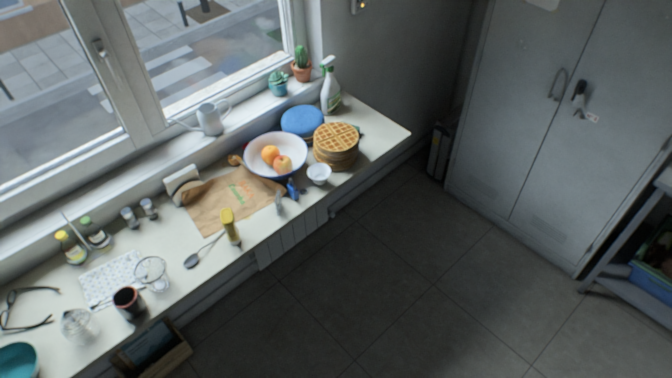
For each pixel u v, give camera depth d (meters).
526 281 2.436
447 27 2.513
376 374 2.129
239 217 1.634
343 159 1.739
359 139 1.766
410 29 2.275
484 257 2.543
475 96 2.265
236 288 2.449
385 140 1.891
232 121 1.804
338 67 2.047
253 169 1.748
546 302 2.353
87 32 1.301
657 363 2.133
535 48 1.886
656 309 2.113
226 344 2.243
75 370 1.284
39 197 1.478
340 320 2.313
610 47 1.662
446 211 2.767
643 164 1.805
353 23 1.953
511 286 2.419
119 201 1.612
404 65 2.422
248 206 1.668
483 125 2.328
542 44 1.854
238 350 2.221
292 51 1.953
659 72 1.585
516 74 2.021
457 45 2.708
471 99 2.296
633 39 1.591
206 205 1.677
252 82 1.875
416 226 2.697
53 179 1.477
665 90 1.601
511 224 2.569
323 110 1.989
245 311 2.358
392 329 2.274
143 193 1.668
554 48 1.824
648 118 1.696
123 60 1.441
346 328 2.283
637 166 1.828
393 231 2.676
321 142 1.735
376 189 2.899
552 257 2.481
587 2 1.639
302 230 2.389
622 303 2.339
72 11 1.244
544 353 2.177
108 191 1.569
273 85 1.852
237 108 1.859
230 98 1.837
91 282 1.460
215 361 2.188
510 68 2.027
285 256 2.578
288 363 2.173
